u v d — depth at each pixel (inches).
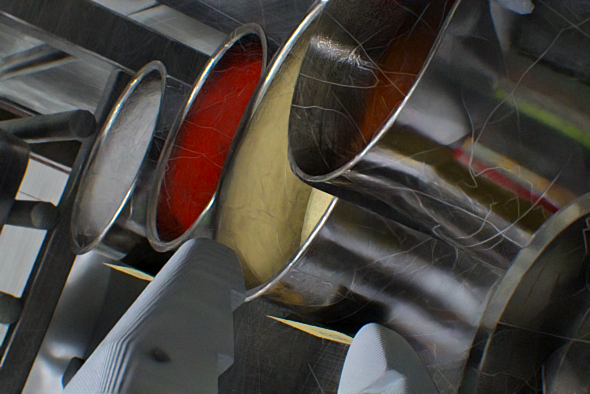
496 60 17.38
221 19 41.02
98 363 6.08
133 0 47.56
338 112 20.53
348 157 20.10
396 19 20.82
